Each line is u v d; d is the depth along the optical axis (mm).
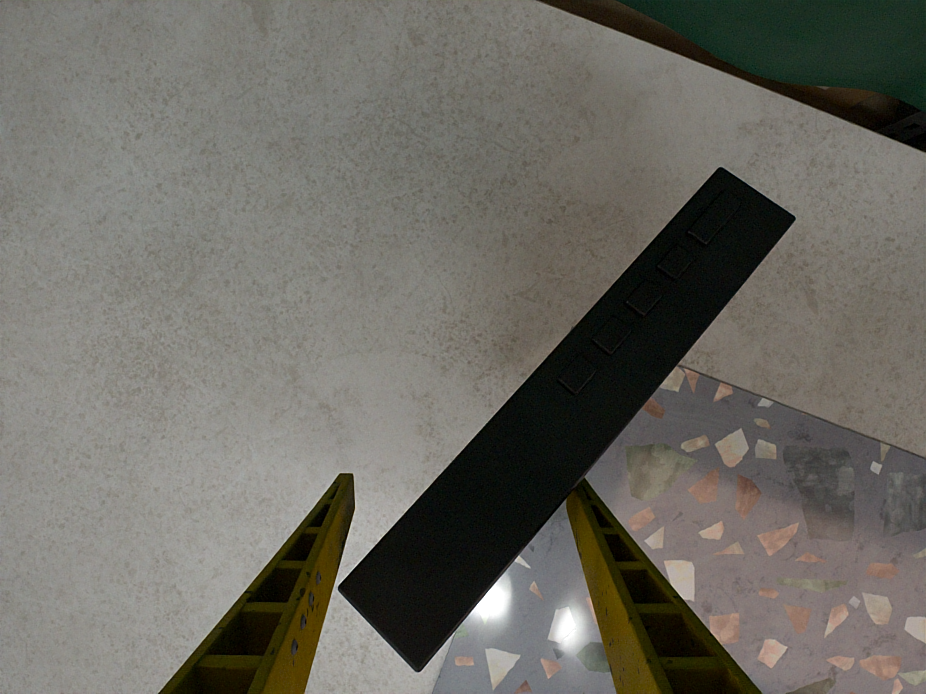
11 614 347
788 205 340
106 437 344
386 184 339
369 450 344
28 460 344
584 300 342
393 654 348
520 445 157
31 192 339
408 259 341
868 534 344
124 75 337
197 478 344
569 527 343
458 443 344
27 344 342
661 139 339
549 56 337
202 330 342
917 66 303
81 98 337
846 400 344
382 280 341
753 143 339
